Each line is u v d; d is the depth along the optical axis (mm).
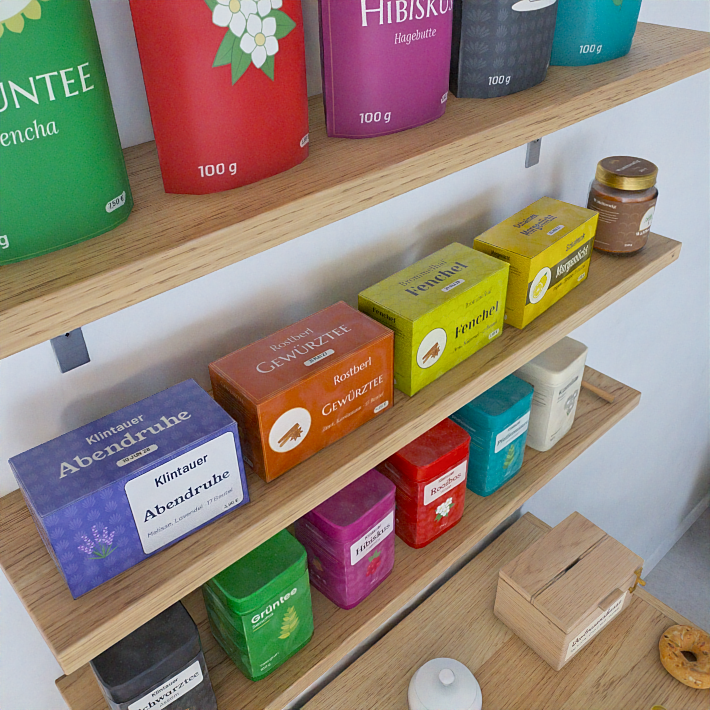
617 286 734
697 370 1620
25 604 441
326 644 652
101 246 351
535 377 801
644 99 916
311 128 488
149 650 524
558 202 722
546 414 817
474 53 516
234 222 369
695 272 1330
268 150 406
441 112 500
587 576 982
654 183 747
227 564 483
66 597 443
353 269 671
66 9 306
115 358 532
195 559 465
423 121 486
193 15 346
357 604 685
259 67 380
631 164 757
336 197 407
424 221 714
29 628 586
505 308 648
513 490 801
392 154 443
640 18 828
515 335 664
